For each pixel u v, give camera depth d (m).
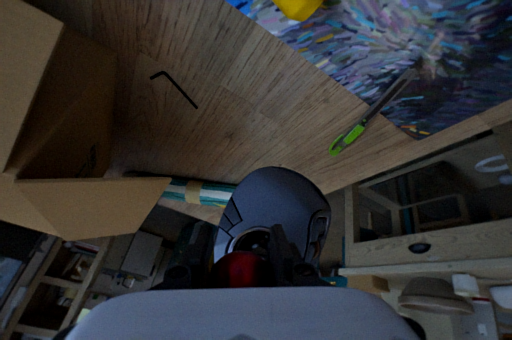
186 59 0.231
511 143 0.955
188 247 0.139
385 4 0.161
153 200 0.269
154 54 0.233
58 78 0.200
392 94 0.214
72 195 0.203
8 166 0.162
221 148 0.348
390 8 0.162
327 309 0.070
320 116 0.260
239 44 0.208
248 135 0.311
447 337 1.135
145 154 0.407
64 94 0.198
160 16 0.199
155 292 0.077
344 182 0.362
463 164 1.266
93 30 0.222
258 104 0.263
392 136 0.264
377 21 0.170
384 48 0.185
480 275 0.924
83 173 0.317
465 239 0.948
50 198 0.200
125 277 5.052
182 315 0.068
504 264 0.809
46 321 2.024
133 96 0.290
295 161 0.340
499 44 0.166
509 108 0.207
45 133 0.181
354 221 1.510
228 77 0.240
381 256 1.225
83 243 1.955
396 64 0.194
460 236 0.966
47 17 0.147
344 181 0.360
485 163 1.227
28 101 0.154
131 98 0.293
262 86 0.241
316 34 0.187
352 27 0.177
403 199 1.681
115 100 0.302
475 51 0.174
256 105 0.265
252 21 0.189
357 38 0.183
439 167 1.323
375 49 0.187
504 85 0.190
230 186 0.426
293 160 0.339
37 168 0.186
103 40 0.230
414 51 0.183
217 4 0.183
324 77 0.219
